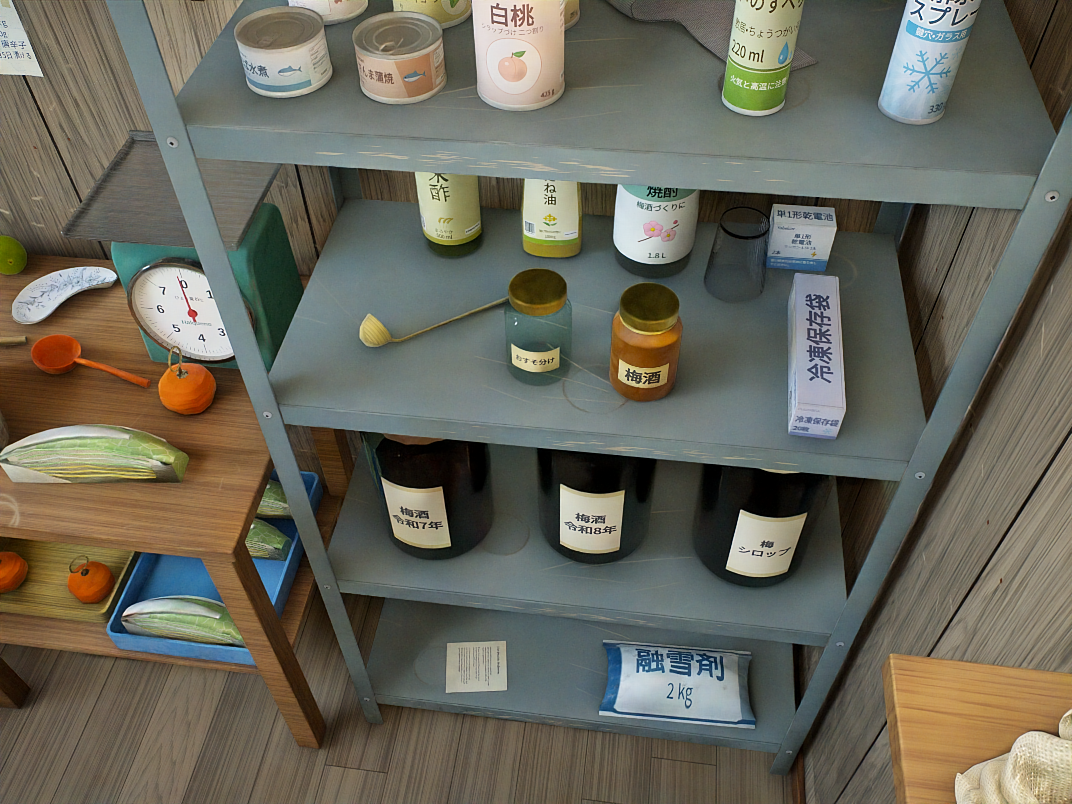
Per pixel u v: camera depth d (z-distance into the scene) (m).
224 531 1.223
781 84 0.824
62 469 1.258
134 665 1.925
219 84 0.897
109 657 1.937
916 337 1.255
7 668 1.815
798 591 1.407
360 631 1.962
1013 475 0.902
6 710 1.868
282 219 1.367
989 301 0.873
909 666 0.521
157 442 1.267
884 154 0.798
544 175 0.839
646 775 1.756
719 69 0.893
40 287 1.527
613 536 1.376
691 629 1.399
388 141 0.835
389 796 1.742
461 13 0.959
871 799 1.273
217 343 1.370
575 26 0.954
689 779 1.749
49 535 1.233
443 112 0.856
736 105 0.841
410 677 1.759
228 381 1.396
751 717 1.677
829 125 0.828
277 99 0.877
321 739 1.800
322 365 1.179
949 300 1.135
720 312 1.224
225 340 1.364
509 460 1.580
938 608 1.078
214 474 1.283
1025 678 0.515
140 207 1.246
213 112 0.866
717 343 1.187
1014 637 0.868
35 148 1.451
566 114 0.850
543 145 0.820
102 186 1.278
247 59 0.862
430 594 1.428
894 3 0.969
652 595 1.408
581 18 0.964
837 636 1.354
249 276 1.282
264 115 0.860
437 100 0.870
